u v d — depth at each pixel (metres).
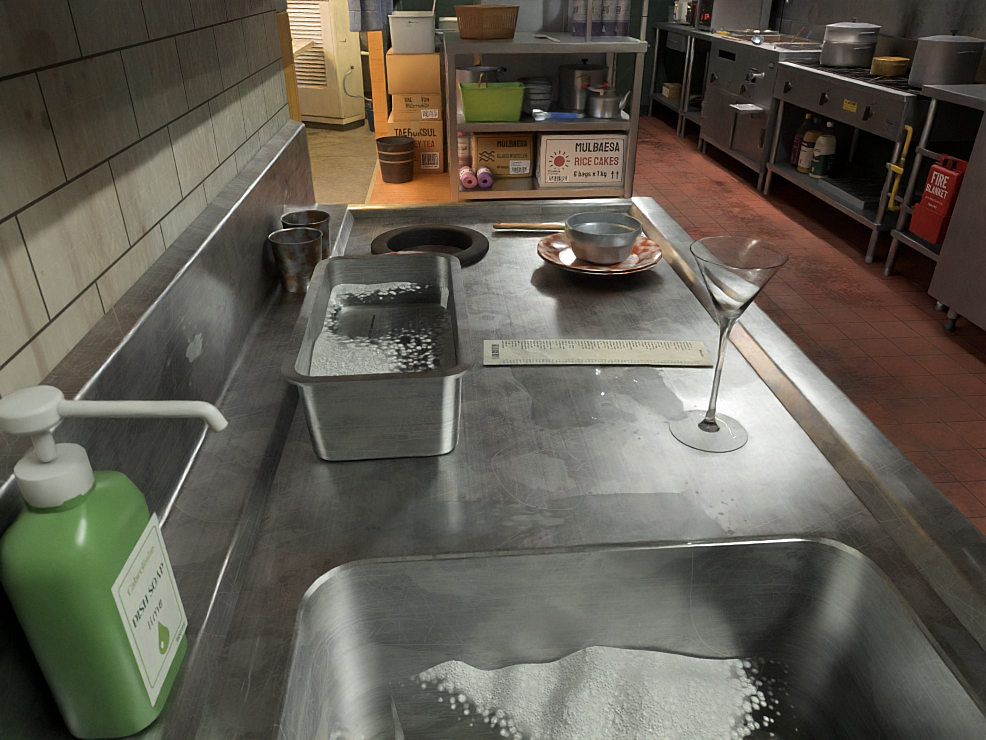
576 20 3.341
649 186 4.882
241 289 0.861
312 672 0.556
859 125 3.562
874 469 0.655
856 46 4.007
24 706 0.399
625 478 0.675
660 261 1.180
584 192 3.486
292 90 1.368
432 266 0.918
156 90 0.700
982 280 2.615
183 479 0.639
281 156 1.115
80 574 0.364
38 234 0.485
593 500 0.647
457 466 0.691
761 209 4.414
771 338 0.888
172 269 0.670
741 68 4.914
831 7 4.893
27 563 0.359
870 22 4.464
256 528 0.610
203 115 0.839
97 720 0.412
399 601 0.603
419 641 0.625
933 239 3.013
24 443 0.424
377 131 4.366
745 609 0.639
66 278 0.519
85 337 0.534
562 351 0.897
